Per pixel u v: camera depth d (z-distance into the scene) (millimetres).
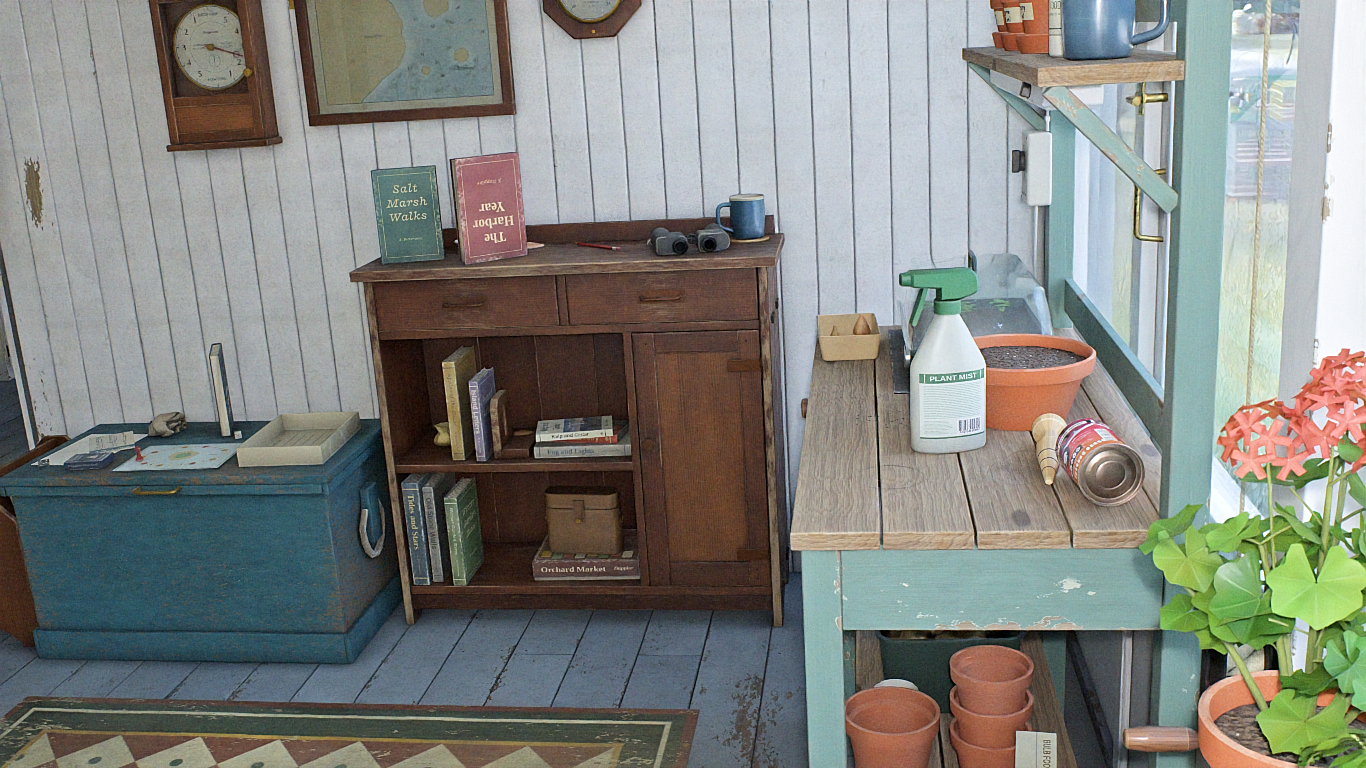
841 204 3035
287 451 2902
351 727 2674
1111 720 2384
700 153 3050
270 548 2916
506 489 3322
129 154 3242
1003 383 1714
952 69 2920
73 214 3307
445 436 3149
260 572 2937
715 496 2955
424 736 2622
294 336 3313
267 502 2886
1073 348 1836
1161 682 1461
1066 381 1712
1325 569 751
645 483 2962
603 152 3078
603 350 3187
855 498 1553
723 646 2932
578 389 3223
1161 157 1962
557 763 2495
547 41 3026
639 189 3090
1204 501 1398
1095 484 1468
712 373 2878
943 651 2157
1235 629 805
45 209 3313
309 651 2960
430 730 2644
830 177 3021
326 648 2951
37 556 3009
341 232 3220
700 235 2849
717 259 2776
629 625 3066
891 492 1565
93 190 3281
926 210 3011
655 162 3067
